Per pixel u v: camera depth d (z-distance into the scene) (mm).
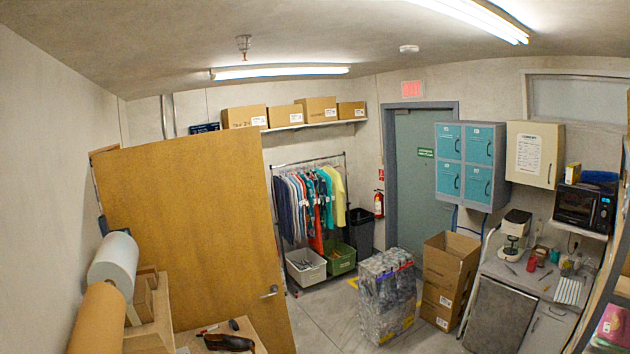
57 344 403
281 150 3481
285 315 1877
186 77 1997
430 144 2987
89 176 1117
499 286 1672
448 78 2429
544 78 1632
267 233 1716
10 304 273
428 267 2381
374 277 2159
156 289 1195
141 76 1546
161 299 1116
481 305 1826
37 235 498
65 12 428
